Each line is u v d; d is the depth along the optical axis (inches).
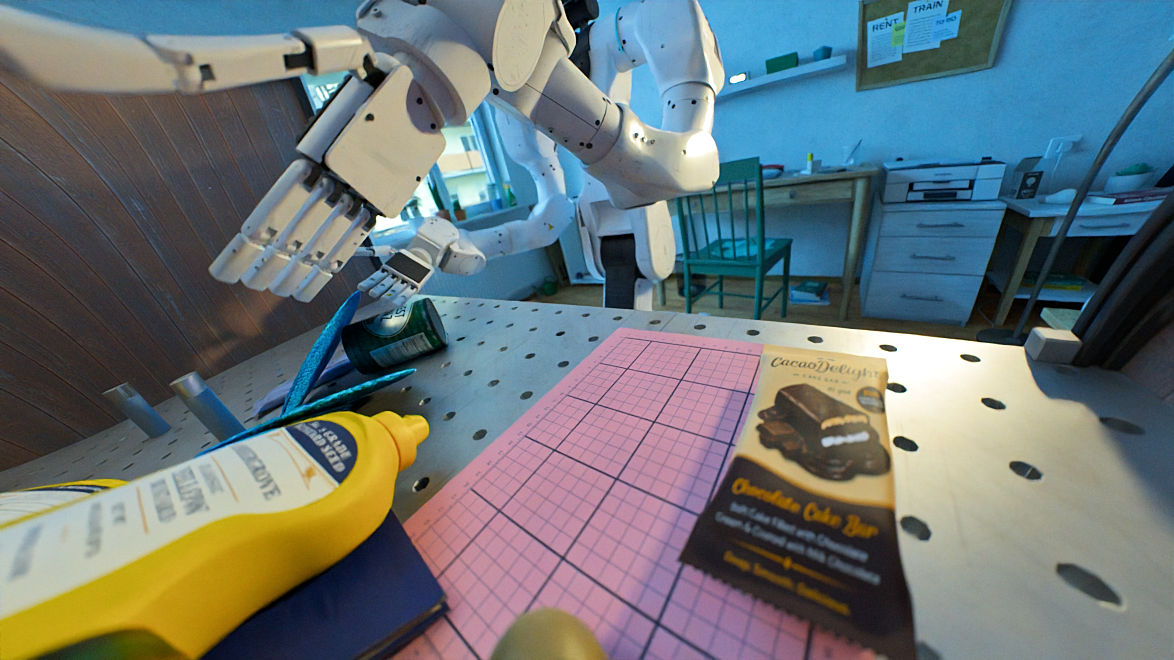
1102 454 4.38
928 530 4.40
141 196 18.23
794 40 57.00
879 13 46.82
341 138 6.10
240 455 4.81
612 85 22.45
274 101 23.52
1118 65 35.63
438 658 4.28
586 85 11.76
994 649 3.00
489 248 30.06
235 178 22.57
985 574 3.62
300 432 5.76
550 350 13.15
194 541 3.25
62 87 2.73
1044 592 3.26
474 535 6.15
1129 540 3.44
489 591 5.11
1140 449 4.30
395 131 7.31
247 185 23.33
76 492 6.58
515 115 12.24
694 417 7.81
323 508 4.53
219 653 3.40
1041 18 37.07
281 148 24.75
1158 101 35.36
